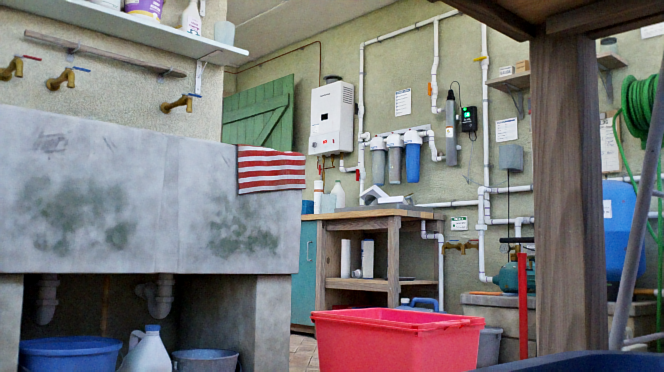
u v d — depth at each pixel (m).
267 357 1.923
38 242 1.418
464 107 3.529
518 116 3.303
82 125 1.512
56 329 1.987
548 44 0.568
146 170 1.626
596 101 0.568
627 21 0.532
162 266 1.639
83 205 1.499
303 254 3.828
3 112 1.383
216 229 1.767
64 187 1.470
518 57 3.341
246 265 1.833
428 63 3.834
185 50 2.353
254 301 1.922
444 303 3.541
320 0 4.123
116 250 1.551
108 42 2.203
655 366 0.432
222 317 2.052
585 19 0.521
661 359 0.430
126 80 2.242
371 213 3.383
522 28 0.561
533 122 0.571
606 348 0.536
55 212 1.450
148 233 1.617
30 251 1.404
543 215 0.553
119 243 1.557
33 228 1.412
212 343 2.083
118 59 2.166
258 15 4.384
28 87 1.989
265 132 4.829
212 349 1.976
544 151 0.559
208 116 2.481
